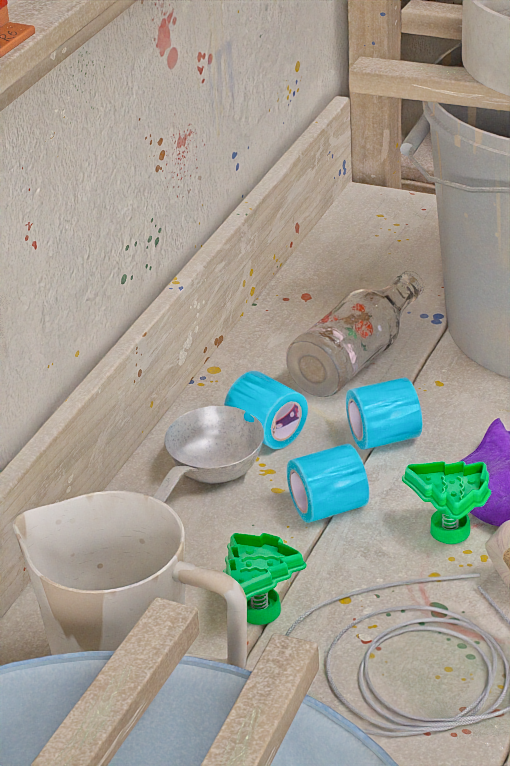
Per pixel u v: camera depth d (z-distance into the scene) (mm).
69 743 949
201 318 1524
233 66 1567
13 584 1285
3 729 1038
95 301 1396
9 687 1033
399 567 1305
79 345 1385
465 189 1382
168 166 1478
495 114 1572
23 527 1161
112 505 1180
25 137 1242
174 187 1497
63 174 1306
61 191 1308
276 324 1605
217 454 1431
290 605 1276
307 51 1733
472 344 1518
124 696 977
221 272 1547
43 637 1261
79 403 1338
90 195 1353
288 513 1367
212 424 1437
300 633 1249
